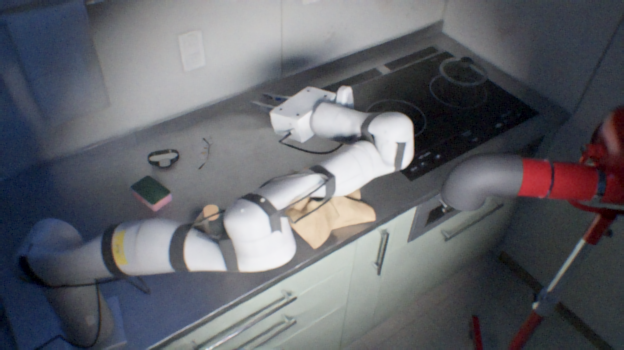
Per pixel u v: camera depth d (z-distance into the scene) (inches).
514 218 86.26
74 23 46.33
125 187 56.38
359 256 59.08
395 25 76.31
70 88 50.08
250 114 66.18
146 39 54.11
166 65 57.48
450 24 80.99
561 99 69.80
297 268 50.52
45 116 50.23
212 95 64.02
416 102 69.38
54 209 53.75
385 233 59.39
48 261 33.60
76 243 36.50
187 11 54.91
